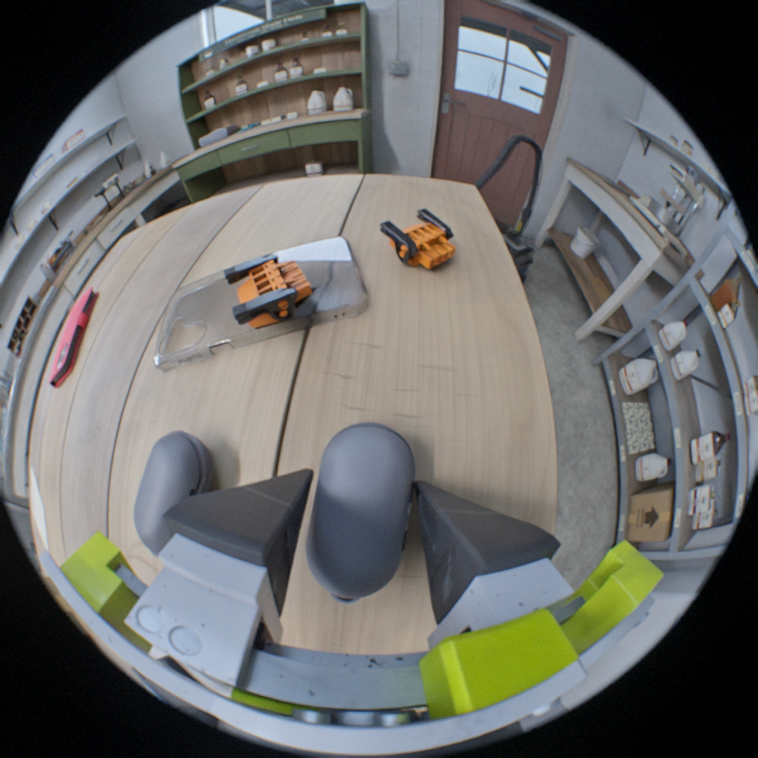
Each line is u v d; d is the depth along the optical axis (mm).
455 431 113
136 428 111
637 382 754
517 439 110
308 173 1160
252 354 135
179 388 125
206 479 88
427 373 128
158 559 72
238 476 103
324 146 1185
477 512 62
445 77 671
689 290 431
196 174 919
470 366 129
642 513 473
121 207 647
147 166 766
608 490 754
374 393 123
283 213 213
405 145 1163
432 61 537
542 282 1382
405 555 87
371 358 132
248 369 130
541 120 742
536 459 104
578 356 1116
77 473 84
